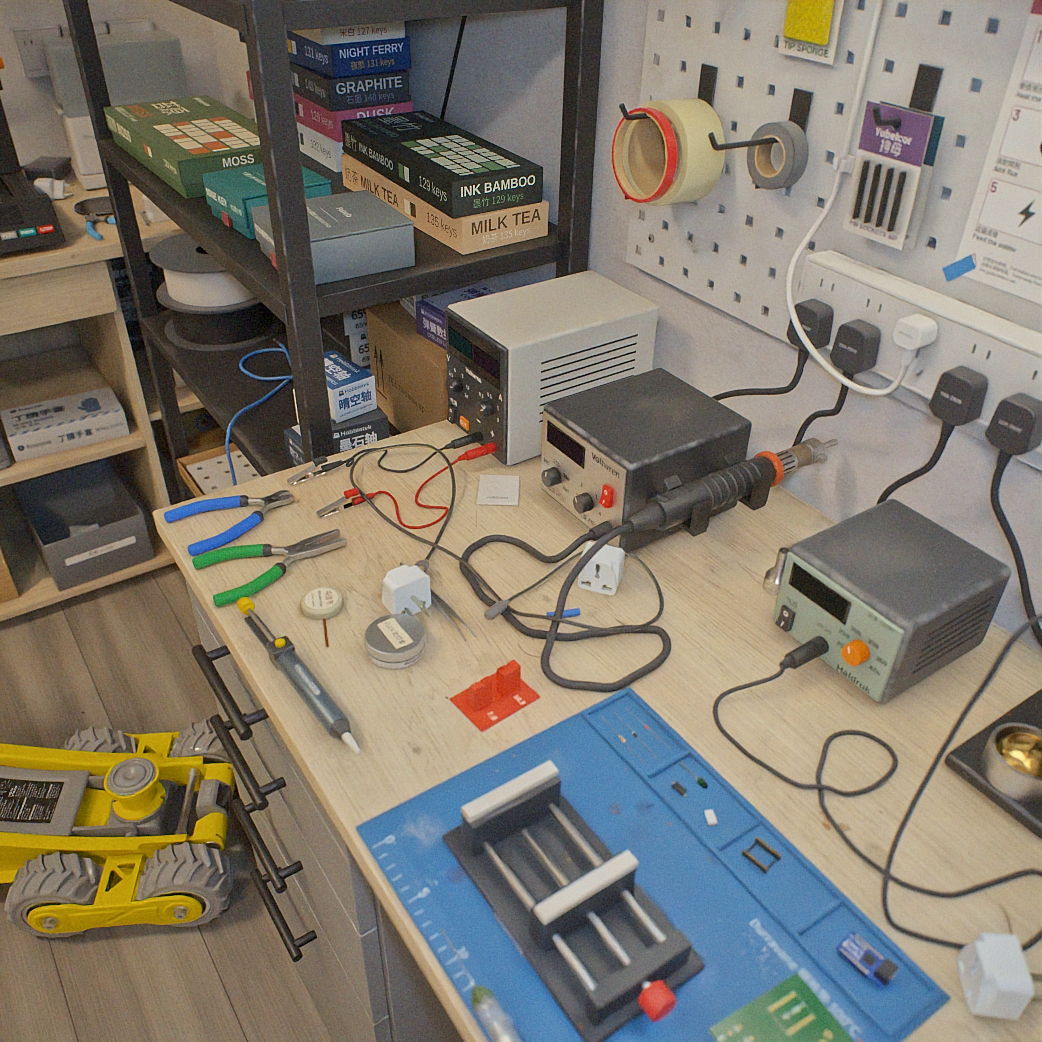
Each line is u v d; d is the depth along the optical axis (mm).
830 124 825
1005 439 723
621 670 800
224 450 1882
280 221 935
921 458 884
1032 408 700
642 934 597
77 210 1743
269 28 839
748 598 877
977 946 567
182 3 960
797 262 904
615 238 1152
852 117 796
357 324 1487
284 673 775
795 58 833
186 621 1953
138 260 1617
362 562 910
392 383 1336
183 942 1397
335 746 729
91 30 1411
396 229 1057
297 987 1346
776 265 927
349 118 1342
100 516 2158
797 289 915
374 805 686
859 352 811
